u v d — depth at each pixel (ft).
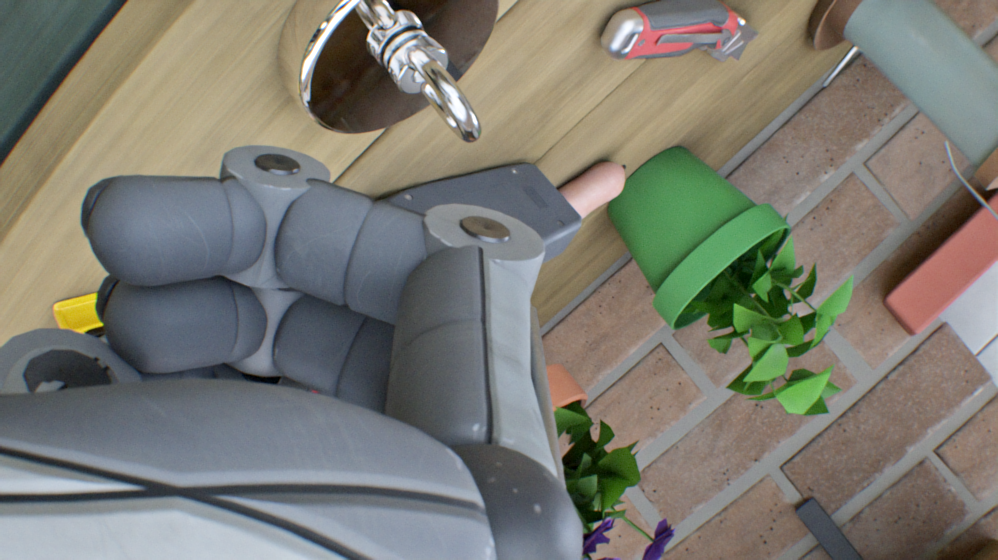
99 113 0.911
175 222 0.336
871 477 2.280
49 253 1.021
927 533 2.199
